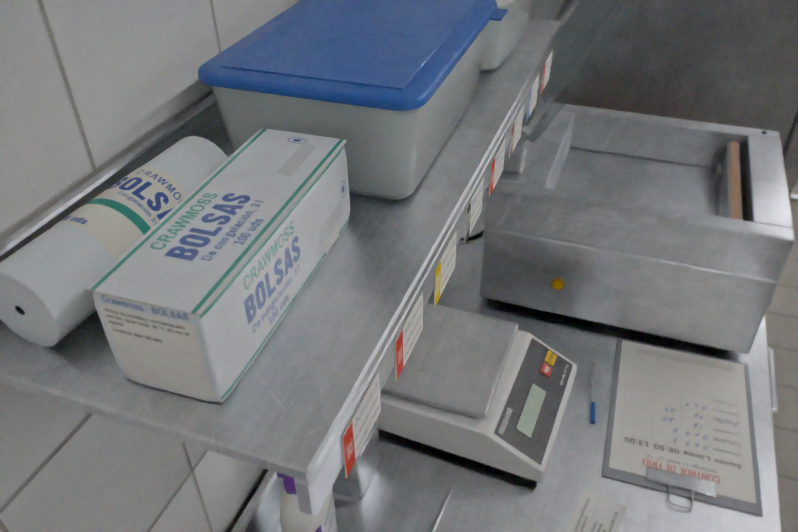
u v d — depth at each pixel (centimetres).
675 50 178.6
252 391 42.5
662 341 128.6
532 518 99.7
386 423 109.7
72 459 60.9
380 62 57.9
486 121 72.2
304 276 49.9
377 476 105.8
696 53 177.2
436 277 56.5
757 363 123.8
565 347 127.7
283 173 49.0
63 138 52.6
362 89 53.7
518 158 123.5
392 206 59.2
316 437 39.6
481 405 103.0
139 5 57.4
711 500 101.3
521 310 136.2
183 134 64.4
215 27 67.9
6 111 47.4
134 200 49.7
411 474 106.0
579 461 107.5
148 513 73.9
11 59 47.0
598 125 146.0
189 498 81.5
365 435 46.2
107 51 55.1
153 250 41.7
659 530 97.9
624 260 120.5
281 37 63.2
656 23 176.4
